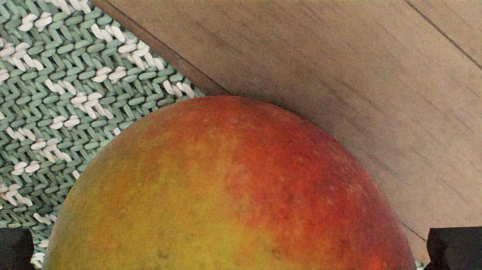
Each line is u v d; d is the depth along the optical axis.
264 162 0.135
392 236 0.147
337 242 0.133
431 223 0.190
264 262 0.125
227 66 0.169
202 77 0.172
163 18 0.164
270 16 0.160
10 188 0.201
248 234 0.126
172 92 0.174
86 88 0.177
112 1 0.163
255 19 0.161
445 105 0.167
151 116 0.151
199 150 0.136
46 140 0.190
